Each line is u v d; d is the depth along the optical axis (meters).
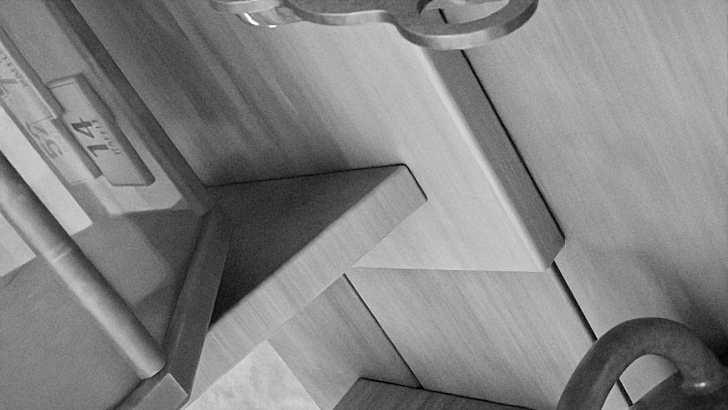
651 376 0.328
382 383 0.485
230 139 0.373
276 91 0.326
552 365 0.366
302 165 0.350
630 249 0.288
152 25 0.350
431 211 0.314
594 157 0.271
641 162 0.260
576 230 0.299
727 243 0.259
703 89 0.229
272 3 0.098
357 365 0.496
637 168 0.262
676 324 0.248
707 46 0.219
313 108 0.318
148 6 0.343
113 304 0.197
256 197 0.362
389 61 0.274
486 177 0.282
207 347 0.276
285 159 0.355
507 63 0.268
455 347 0.409
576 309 0.333
